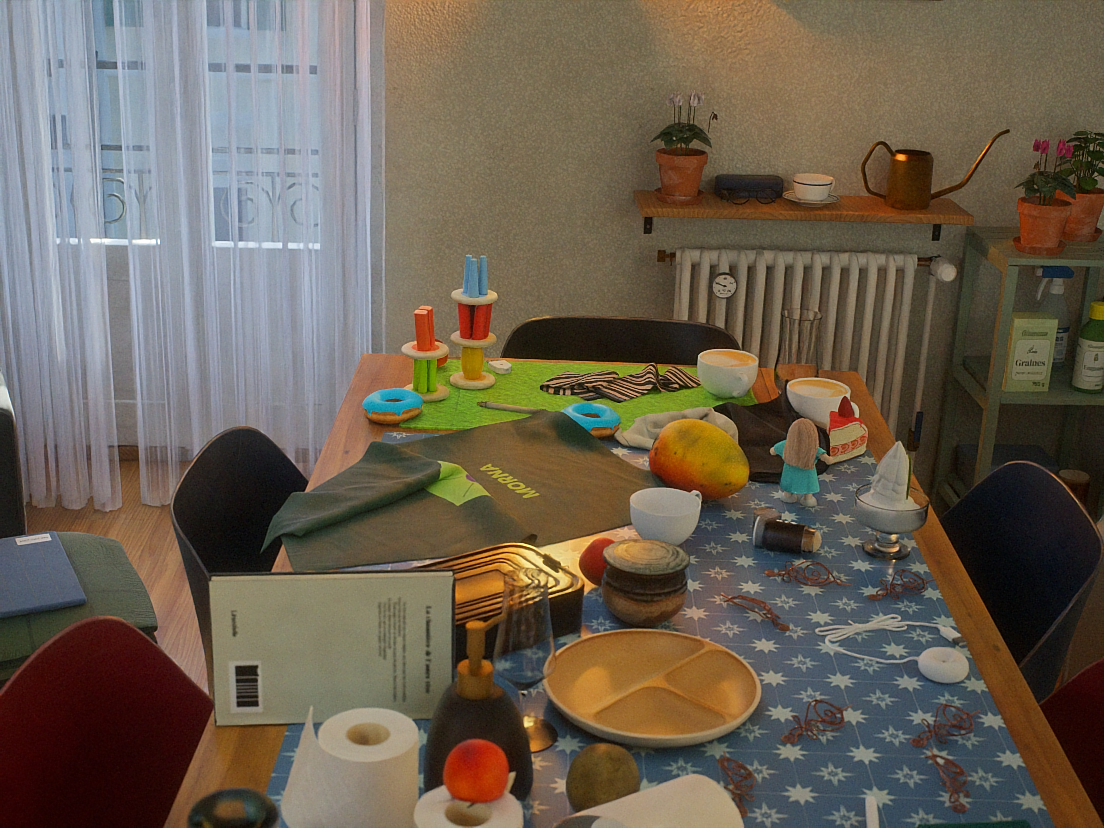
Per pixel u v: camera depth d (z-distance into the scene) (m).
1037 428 4.119
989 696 1.750
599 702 1.693
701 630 1.876
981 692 1.757
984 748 1.646
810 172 3.850
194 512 2.199
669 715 1.669
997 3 3.727
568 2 3.681
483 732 1.480
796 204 3.746
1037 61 3.780
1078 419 4.115
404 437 2.453
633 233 3.883
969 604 1.972
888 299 3.810
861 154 3.840
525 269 3.903
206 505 2.258
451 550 2.060
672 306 3.954
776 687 1.753
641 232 3.884
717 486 2.200
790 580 2.009
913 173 3.698
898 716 1.702
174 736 1.870
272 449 2.433
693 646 1.799
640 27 3.709
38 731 1.679
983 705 1.730
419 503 2.204
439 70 3.722
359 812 1.403
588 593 1.960
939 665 1.768
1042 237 3.588
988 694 1.754
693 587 1.986
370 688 1.641
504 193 3.833
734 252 3.794
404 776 1.410
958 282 3.967
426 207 3.836
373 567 2.009
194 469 2.229
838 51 3.750
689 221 3.879
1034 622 2.266
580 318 2.999
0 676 2.607
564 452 2.410
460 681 1.491
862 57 3.757
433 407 2.584
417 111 3.753
